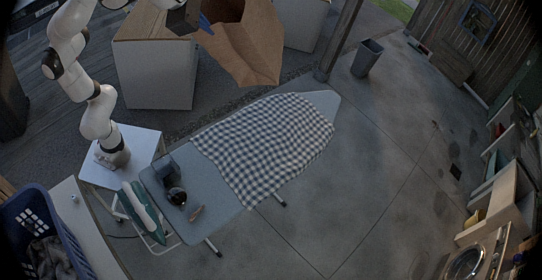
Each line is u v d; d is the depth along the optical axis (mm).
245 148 1141
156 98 2130
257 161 1115
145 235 1572
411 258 1832
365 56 2900
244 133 1187
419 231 2008
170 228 1654
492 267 1040
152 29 1703
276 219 1873
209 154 1084
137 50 1694
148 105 2184
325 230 1888
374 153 2452
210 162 1065
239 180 1044
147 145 1210
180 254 1560
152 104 2182
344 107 2749
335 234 1881
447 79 3911
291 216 1910
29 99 1864
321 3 2664
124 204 831
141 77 1911
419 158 2553
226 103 2448
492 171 2243
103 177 1047
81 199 803
